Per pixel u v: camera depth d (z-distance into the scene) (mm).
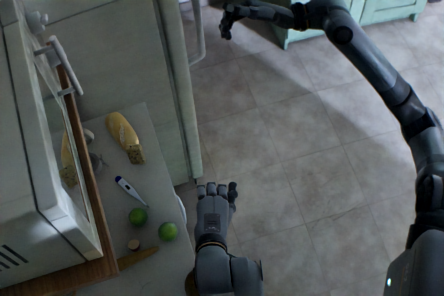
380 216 1966
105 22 1135
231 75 2269
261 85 2222
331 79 2149
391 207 1962
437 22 2080
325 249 1995
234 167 2164
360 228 1977
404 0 1925
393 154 2006
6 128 670
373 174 2010
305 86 2171
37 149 653
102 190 1312
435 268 731
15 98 690
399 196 1963
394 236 1934
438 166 827
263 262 2045
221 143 2203
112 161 1324
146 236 1256
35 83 703
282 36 2176
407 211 1941
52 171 645
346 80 2131
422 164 887
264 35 2279
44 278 891
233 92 2246
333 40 865
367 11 1982
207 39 2344
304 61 2200
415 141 944
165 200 1266
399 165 1989
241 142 2183
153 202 1272
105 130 1351
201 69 2312
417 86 2041
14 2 731
